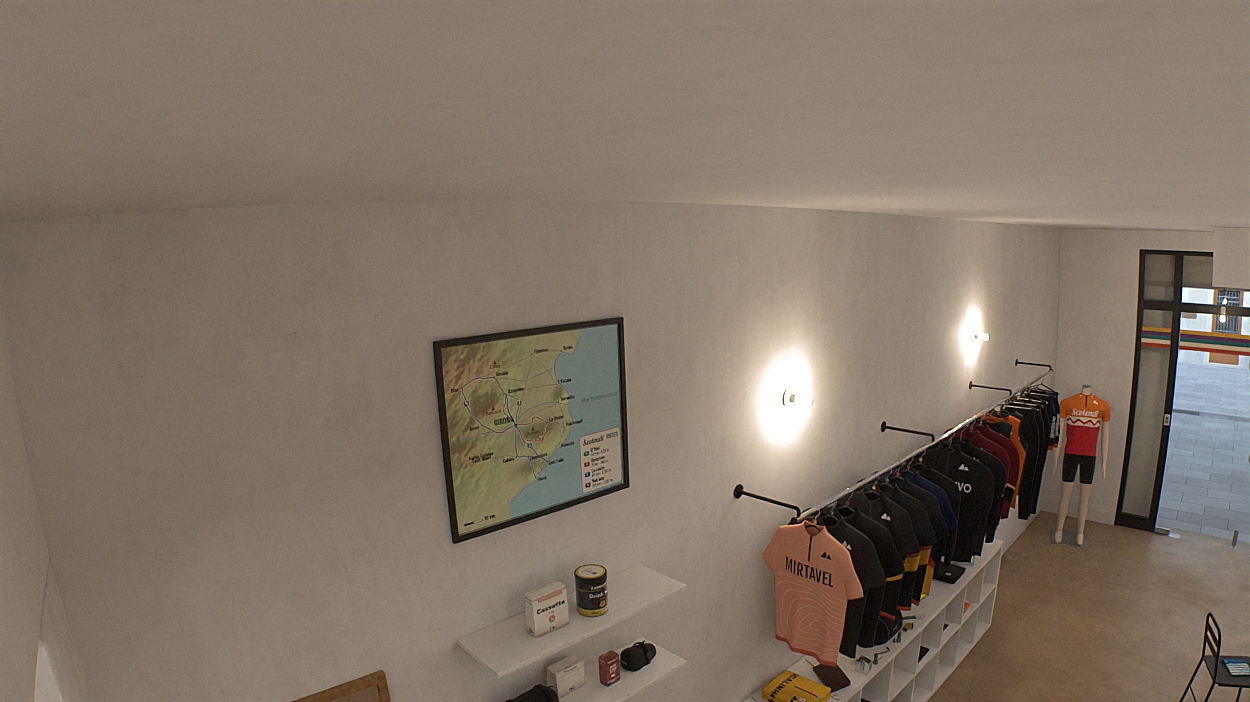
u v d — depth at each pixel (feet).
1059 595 17.202
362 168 3.684
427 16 1.353
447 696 6.862
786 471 10.695
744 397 9.761
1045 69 1.745
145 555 4.768
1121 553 19.037
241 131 2.297
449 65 1.762
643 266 8.207
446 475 6.637
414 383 6.369
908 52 1.696
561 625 7.119
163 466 4.854
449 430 6.644
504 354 6.997
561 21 1.460
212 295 5.035
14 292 3.967
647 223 8.185
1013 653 14.864
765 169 4.760
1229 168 3.410
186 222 4.827
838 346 11.402
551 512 7.543
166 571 4.891
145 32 1.163
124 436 4.627
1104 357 20.977
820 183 5.913
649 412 8.506
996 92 2.098
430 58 1.676
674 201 8.218
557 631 7.051
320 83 1.795
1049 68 1.729
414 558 6.505
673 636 9.267
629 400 8.260
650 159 4.089
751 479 10.080
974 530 12.503
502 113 2.483
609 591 7.929
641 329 8.282
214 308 5.056
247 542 5.370
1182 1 1.072
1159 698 11.984
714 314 9.152
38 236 4.050
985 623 16.037
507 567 7.275
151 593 4.803
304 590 5.746
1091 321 21.198
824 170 4.817
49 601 3.754
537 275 7.203
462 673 6.974
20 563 3.147
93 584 4.470
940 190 6.501
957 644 14.301
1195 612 14.909
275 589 5.557
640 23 1.499
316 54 1.521
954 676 14.351
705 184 5.938
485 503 6.997
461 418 6.724
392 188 4.924
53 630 3.612
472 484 6.873
